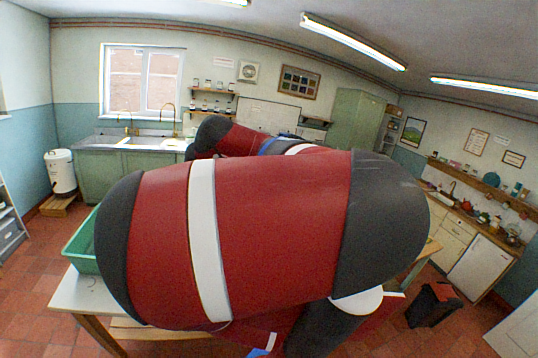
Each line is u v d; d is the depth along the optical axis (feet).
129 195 0.243
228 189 0.282
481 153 6.679
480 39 2.653
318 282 0.288
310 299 0.315
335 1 3.647
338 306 0.588
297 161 0.359
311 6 4.198
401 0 2.747
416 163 10.391
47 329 2.503
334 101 10.201
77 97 6.176
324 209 0.293
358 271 0.287
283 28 6.337
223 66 7.835
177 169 0.309
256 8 4.887
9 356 1.695
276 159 0.363
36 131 5.068
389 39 4.802
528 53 2.109
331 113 10.483
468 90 5.883
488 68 3.542
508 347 3.070
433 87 7.795
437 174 9.029
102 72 6.349
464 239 6.079
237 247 0.249
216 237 0.246
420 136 10.062
